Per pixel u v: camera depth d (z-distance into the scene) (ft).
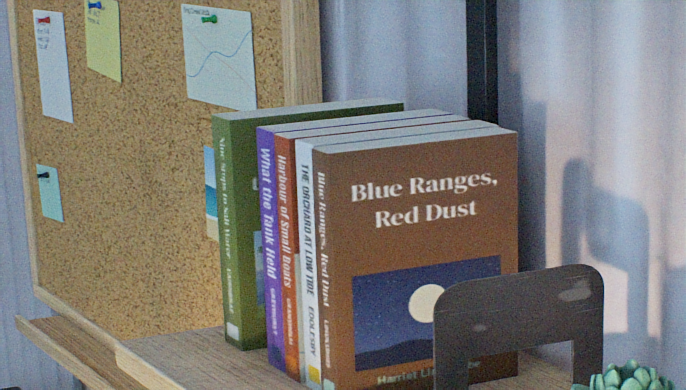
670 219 3.337
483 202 3.527
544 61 3.653
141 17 5.429
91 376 5.871
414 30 4.093
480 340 3.147
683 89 3.237
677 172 3.294
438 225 3.492
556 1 3.601
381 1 4.265
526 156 3.752
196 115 5.165
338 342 3.457
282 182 3.564
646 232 3.501
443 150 3.451
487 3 3.715
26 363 7.658
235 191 3.786
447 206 3.490
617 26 3.406
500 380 3.659
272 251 3.683
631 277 3.549
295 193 3.540
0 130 7.347
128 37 5.561
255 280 3.867
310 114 3.821
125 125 5.727
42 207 6.708
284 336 3.693
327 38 4.525
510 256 3.593
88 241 6.290
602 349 3.283
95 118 5.984
